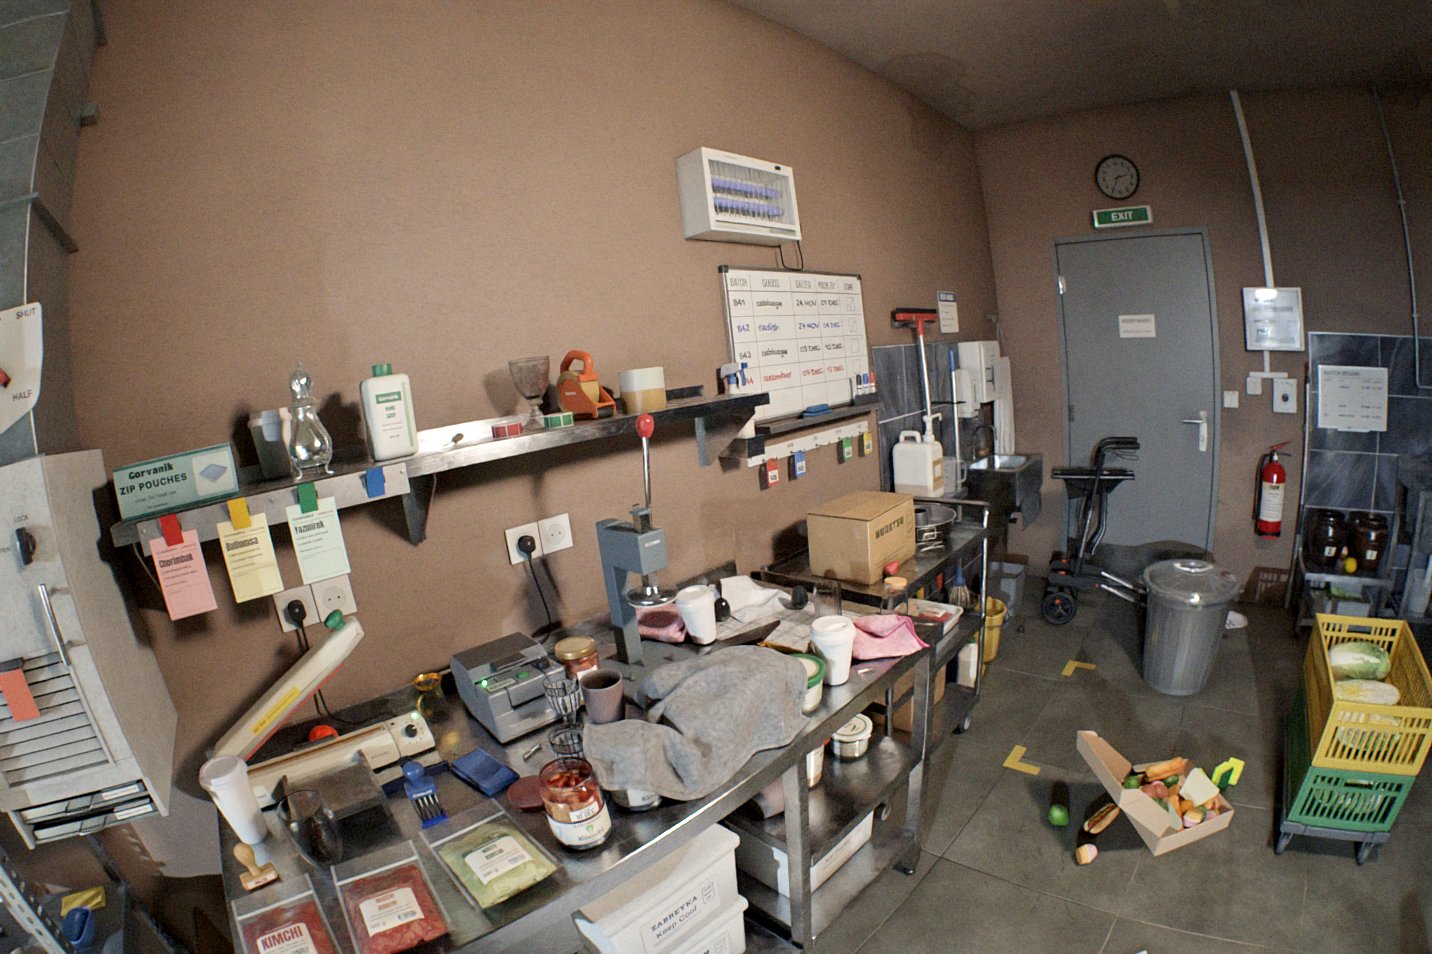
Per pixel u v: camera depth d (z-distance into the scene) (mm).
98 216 667
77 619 470
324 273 1025
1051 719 2047
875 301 2357
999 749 1953
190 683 848
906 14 1814
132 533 628
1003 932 1148
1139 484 2883
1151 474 2819
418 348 1183
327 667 876
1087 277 2883
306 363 1019
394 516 1167
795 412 1998
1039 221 3007
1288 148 1783
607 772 782
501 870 640
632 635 1291
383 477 911
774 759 921
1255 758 1387
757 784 895
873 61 2252
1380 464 1732
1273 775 1267
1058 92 2415
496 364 1312
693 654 1312
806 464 2085
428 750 991
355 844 712
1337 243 1724
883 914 1324
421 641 1210
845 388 2197
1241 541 2439
